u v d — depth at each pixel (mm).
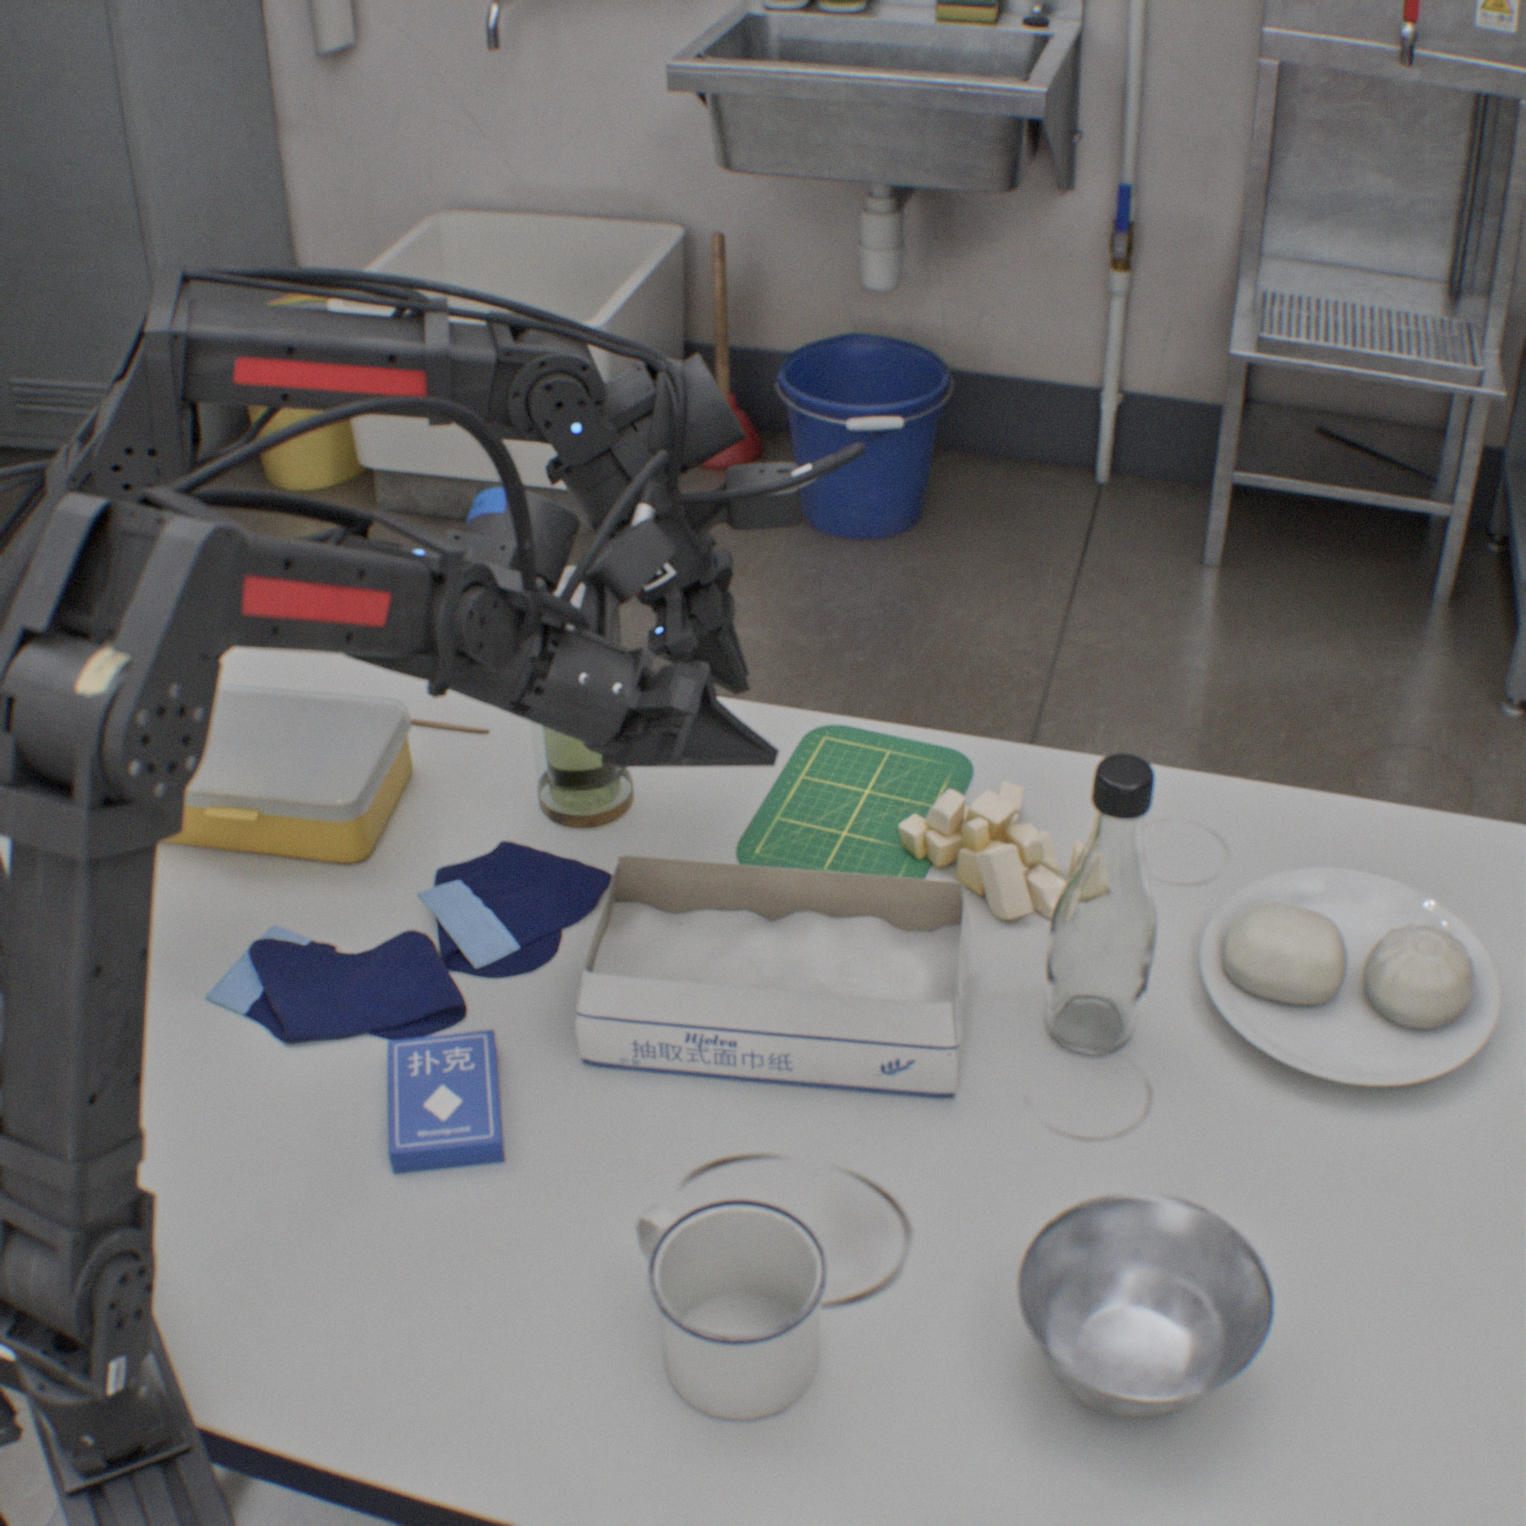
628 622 2843
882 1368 921
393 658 910
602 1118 1064
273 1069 1099
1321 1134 1034
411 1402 909
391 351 1029
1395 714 2608
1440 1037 1078
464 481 3061
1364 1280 949
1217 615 2824
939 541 3016
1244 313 2656
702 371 1100
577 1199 1016
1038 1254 910
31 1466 1665
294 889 1232
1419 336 2531
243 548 750
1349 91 2636
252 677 1437
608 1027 1072
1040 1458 873
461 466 3006
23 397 3221
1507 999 1114
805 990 1096
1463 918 1176
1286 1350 916
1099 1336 925
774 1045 1060
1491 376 2495
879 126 2530
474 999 1145
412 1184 1026
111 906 730
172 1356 929
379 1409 905
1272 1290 948
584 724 1023
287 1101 1078
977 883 1204
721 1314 948
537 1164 1037
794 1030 1052
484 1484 869
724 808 1290
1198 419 3083
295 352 1014
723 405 1099
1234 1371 840
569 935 1190
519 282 3258
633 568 1028
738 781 1314
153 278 2977
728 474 1152
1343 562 2948
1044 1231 915
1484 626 2791
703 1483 869
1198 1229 923
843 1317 948
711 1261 935
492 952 1172
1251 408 3004
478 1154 1031
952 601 2869
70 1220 755
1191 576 2917
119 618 735
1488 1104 1045
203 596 713
